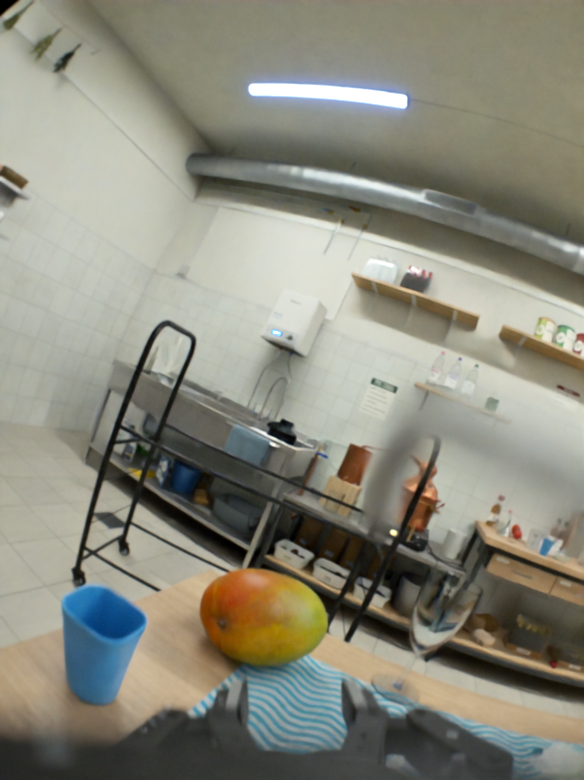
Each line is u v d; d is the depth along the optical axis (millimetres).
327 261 3287
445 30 1432
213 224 3601
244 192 3588
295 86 2247
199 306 3479
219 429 2548
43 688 205
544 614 2558
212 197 3666
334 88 2176
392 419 2996
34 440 2620
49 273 2536
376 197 2892
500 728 405
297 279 3318
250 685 365
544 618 2552
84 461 2796
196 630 426
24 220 2095
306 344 3062
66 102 1852
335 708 377
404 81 1948
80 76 1802
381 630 2365
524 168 2298
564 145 1904
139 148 2749
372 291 3022
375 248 3220
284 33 1756
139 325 3608
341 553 2770
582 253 2477
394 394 3016
